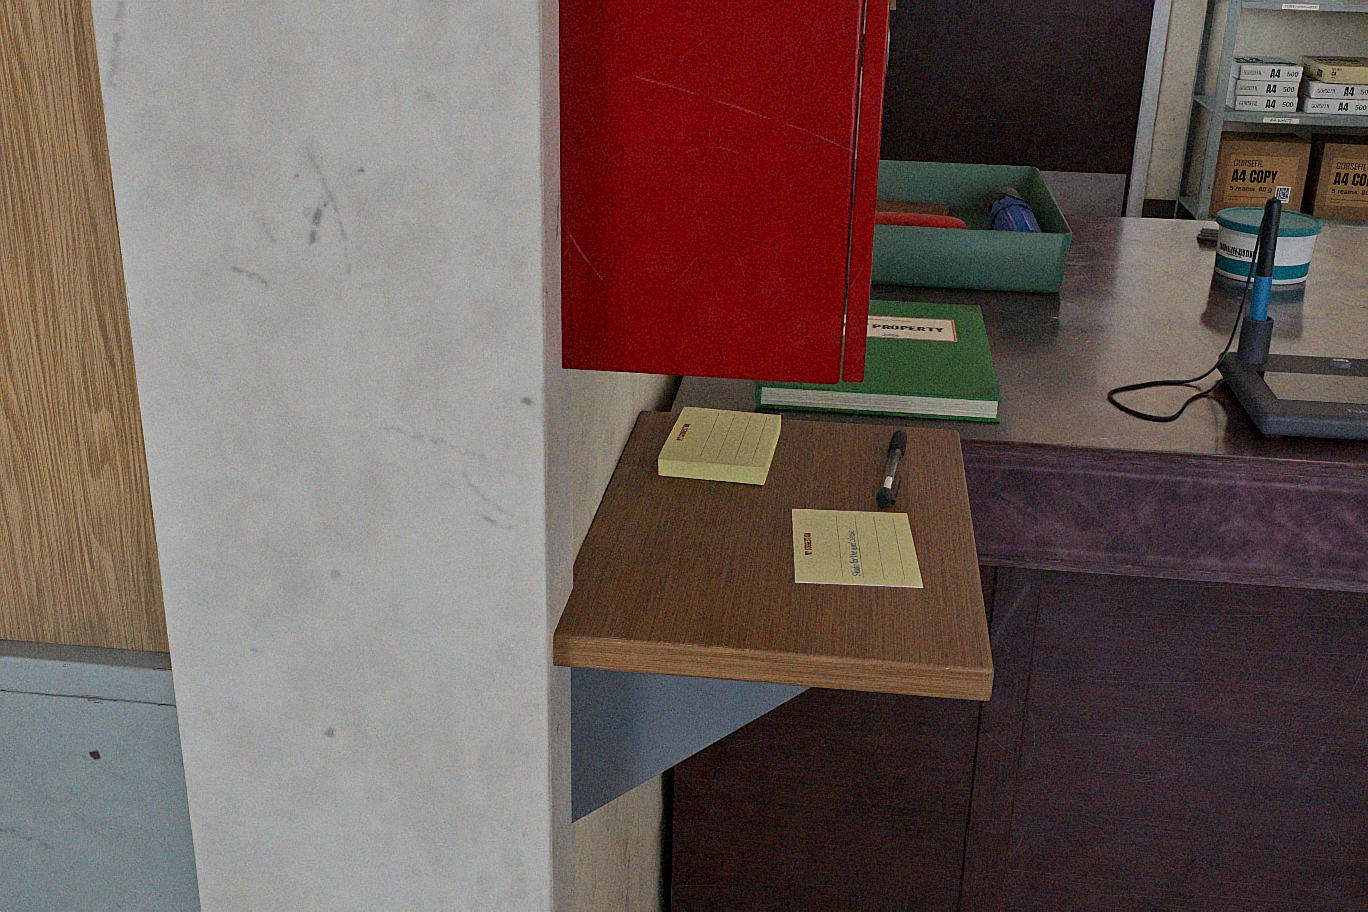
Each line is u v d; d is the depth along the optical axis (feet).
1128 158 18.661
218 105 2.287
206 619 2.637
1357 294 5.120
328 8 2.211
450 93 2.235
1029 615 4.293
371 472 2.488
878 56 2.284
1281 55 17.986
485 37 2.198
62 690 3.036
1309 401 3.844
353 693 2.656
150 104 2.300
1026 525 3.798
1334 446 3.748
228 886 2.855
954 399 3.862
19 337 2.824
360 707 2.665
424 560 2.537
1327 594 4.176
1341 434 3.751
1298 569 3.750
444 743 2.671
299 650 2.636
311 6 2.213
